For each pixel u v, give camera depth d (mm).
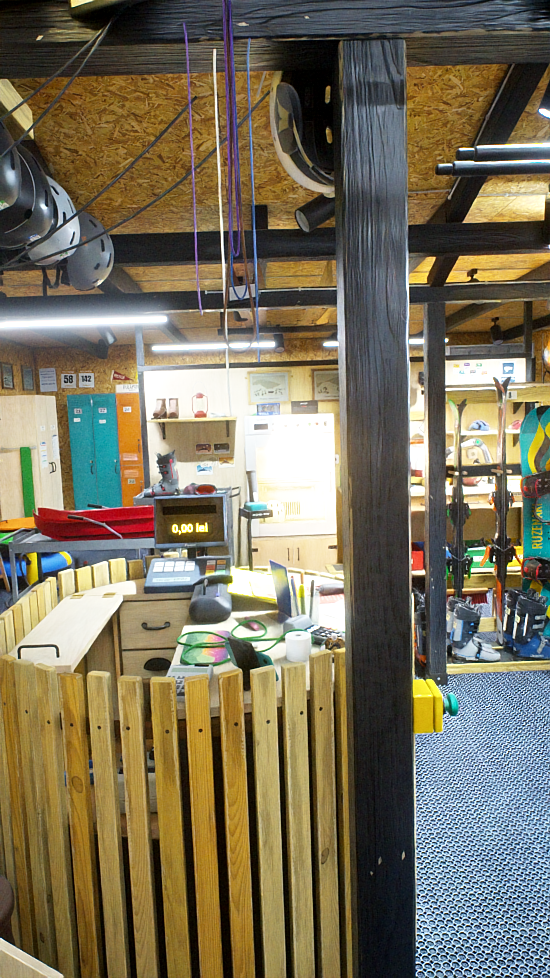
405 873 1137
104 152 2779
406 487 1056
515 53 1039
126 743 1406
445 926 2108
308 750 1509
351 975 1599
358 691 1096
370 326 1025
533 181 3104
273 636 1840
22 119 1726
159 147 2761
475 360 6042
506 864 2384
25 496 7167
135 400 8134
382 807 1121
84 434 8173
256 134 2704
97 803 1441
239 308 3627
